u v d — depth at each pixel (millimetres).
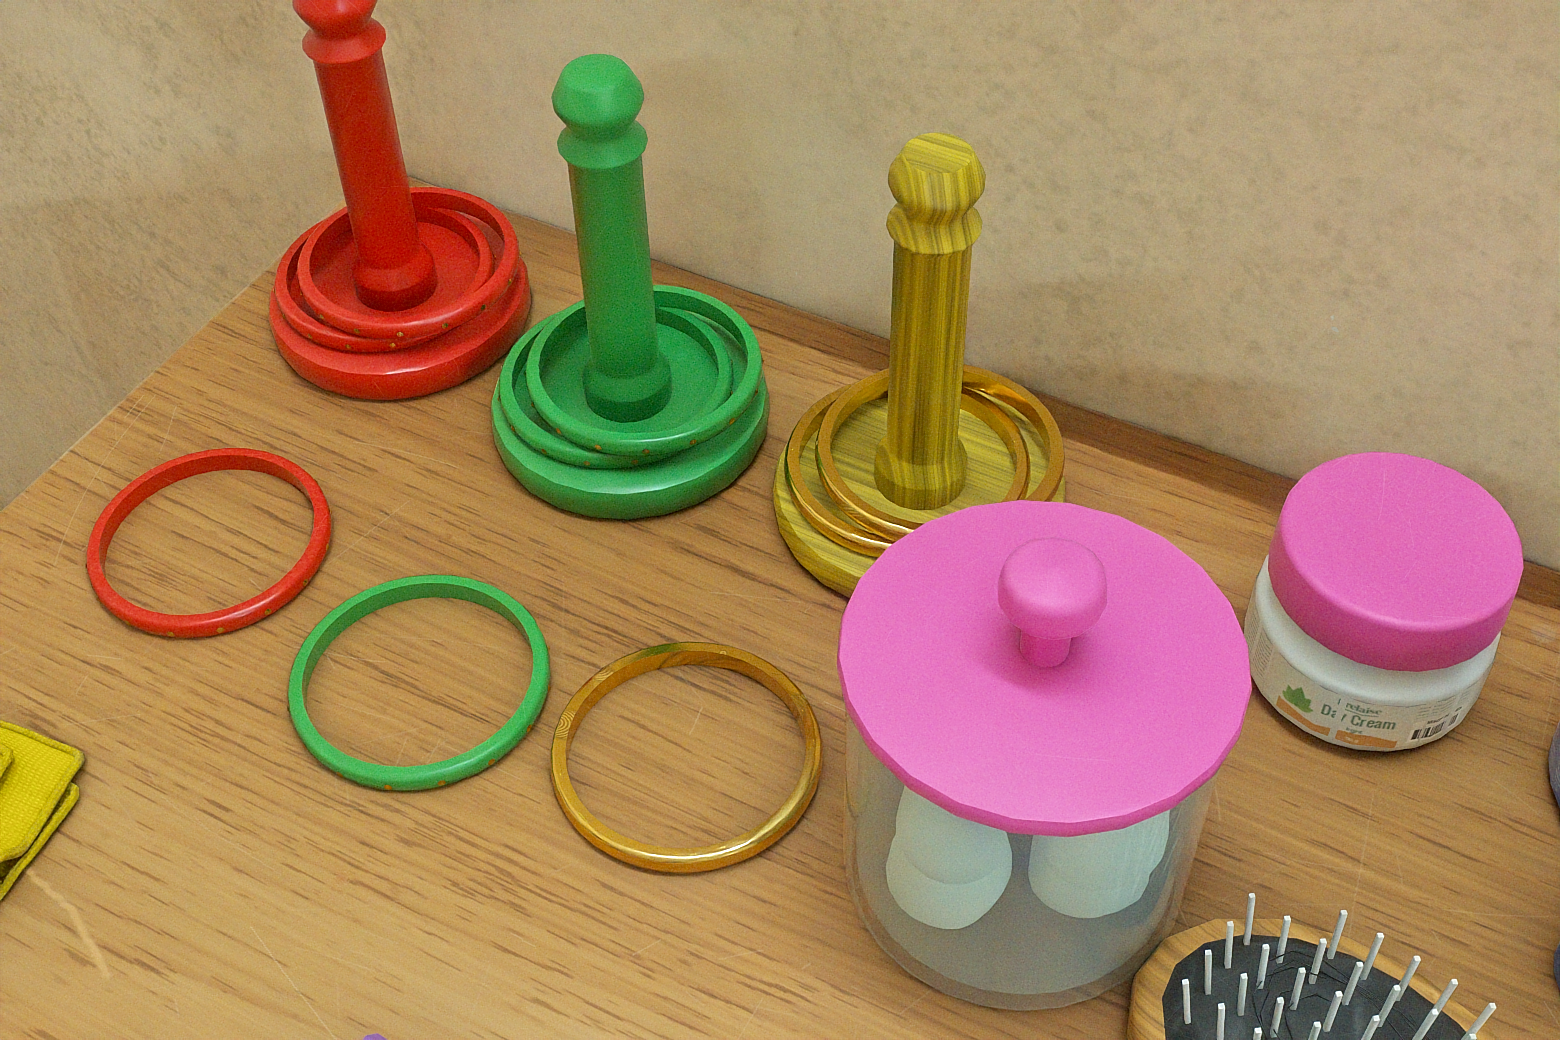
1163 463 518
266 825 442
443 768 445
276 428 534
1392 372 476
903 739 356
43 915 426
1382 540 430
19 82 698
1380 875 426
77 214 742
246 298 574
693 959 416
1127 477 514
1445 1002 377
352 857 435
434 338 540
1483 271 442
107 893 429
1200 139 457
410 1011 408
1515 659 468
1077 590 349
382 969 415
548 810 443
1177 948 402
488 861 434
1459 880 425
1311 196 452
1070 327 521
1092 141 473
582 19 532
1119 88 458
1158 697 362
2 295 821
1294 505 438
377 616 485
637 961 415
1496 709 458
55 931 423
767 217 550
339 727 461
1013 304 525
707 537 502
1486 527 432
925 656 370
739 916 423
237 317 568
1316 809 439
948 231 427
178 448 529
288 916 425
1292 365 491
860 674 367
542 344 520
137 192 709
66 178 728
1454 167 427
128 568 498
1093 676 366
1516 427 468
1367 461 447
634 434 495
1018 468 493
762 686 467
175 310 755
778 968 414
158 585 494
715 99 528
